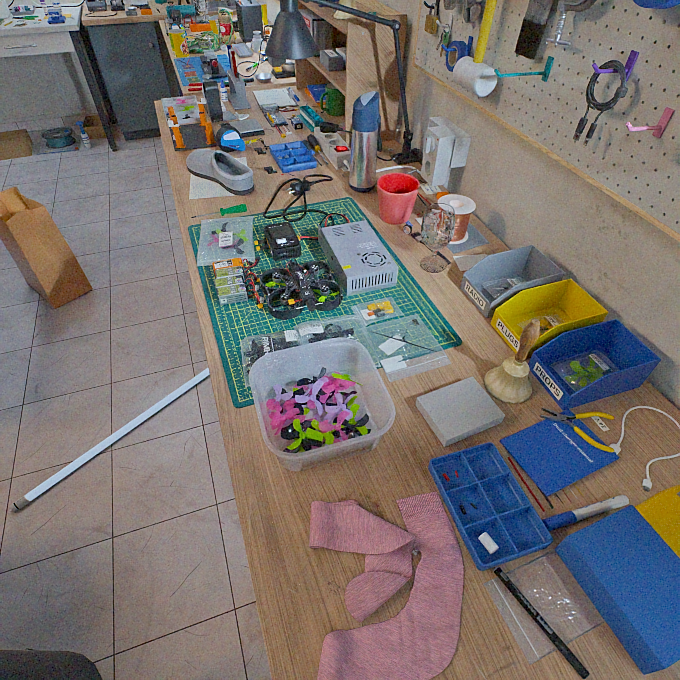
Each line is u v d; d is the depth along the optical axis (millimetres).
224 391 792
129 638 1164
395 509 649
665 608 521
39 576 1263
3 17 2661
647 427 748
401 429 742
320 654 529
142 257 2291
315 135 1494
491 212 1163
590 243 891
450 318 925
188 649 1148
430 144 1180
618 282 851
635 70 702
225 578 1264
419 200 1252
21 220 1780
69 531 1349
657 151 700
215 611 1207
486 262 961
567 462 693
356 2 1531
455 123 1219
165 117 1611
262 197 1256
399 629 544
